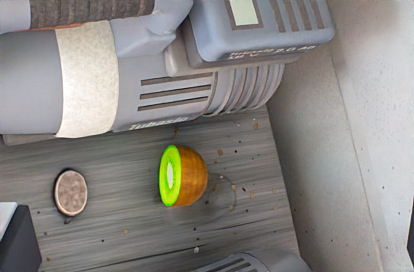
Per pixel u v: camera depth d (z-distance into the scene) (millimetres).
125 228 563
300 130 672
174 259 575
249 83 529
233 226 607
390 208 556
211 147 618
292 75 672
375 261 583
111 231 557
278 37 444
